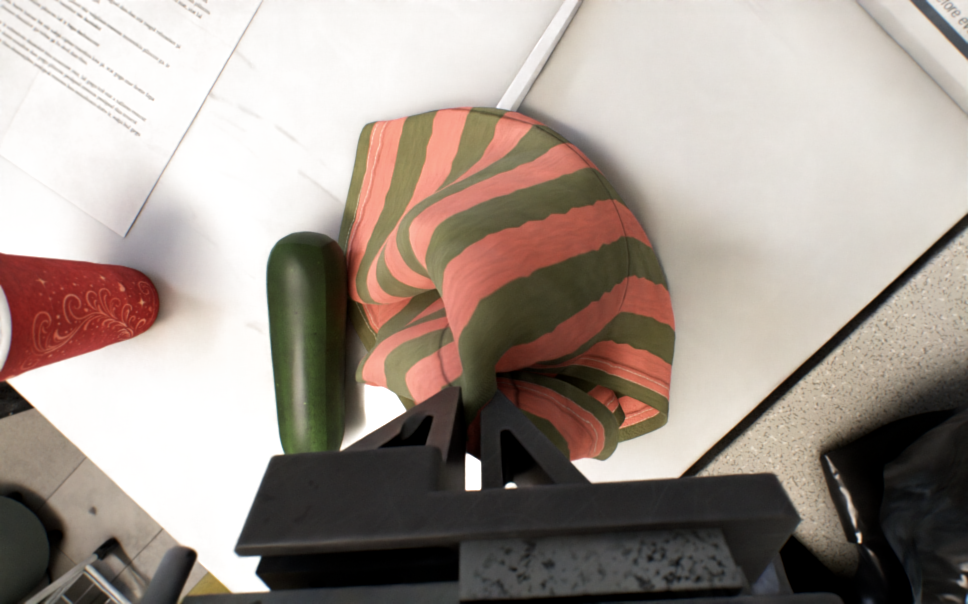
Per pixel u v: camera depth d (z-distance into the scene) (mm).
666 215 291
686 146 287
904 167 282
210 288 308
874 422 296
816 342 293
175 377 315
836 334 304
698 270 293
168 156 302
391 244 210
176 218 306
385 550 77
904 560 243
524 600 64
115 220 307
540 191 200
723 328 295
